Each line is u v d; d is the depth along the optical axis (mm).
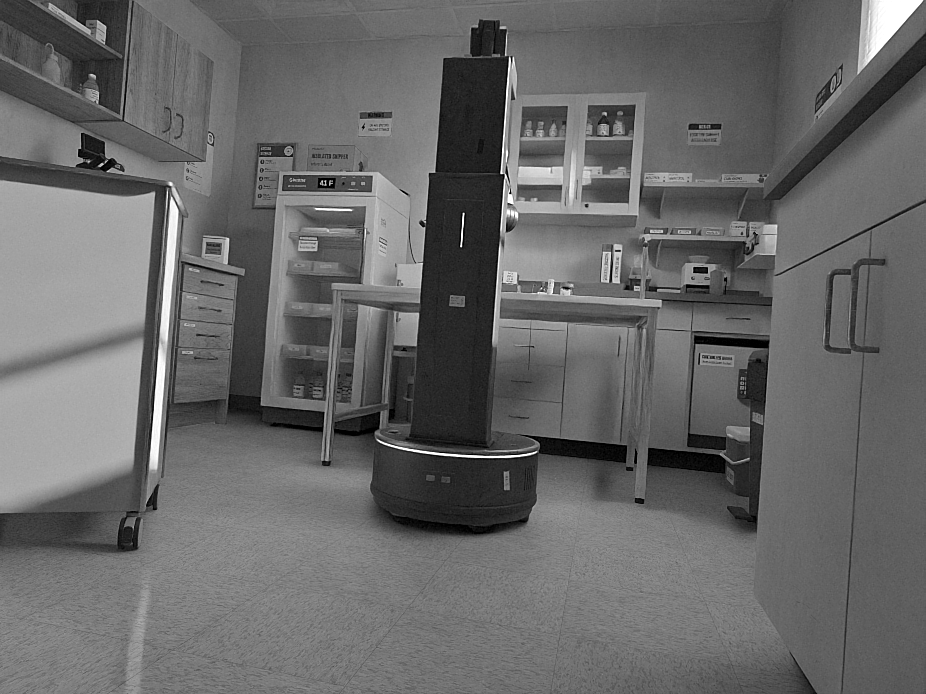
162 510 1787
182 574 1329
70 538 1499
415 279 3493
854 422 764
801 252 1026
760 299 3025
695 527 2036
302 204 3567
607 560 1631
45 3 2647
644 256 2808
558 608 1295
